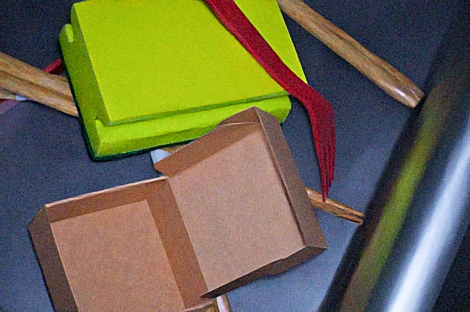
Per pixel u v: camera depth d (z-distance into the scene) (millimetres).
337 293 521
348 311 320
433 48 558
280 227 482
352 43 551
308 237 448
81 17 481
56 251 480
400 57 557
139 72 479
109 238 522
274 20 515
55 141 547
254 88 496
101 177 542
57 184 542
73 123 550
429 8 564
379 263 269
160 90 479
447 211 245
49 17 565
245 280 478
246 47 486
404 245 245
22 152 546
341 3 565
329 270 529
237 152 495
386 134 547
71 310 478
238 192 494
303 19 549
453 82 321
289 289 527
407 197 281
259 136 489
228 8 483
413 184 281
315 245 453
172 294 525
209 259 501
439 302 1116
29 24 564
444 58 551
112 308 509
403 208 276
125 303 512
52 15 565
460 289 1120
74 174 543
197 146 482
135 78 477
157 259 528
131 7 492
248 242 490
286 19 563
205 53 495
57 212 499
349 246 532
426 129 362
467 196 247
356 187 540
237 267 493
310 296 526
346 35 553
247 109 460
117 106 469
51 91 516
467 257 1128
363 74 544
